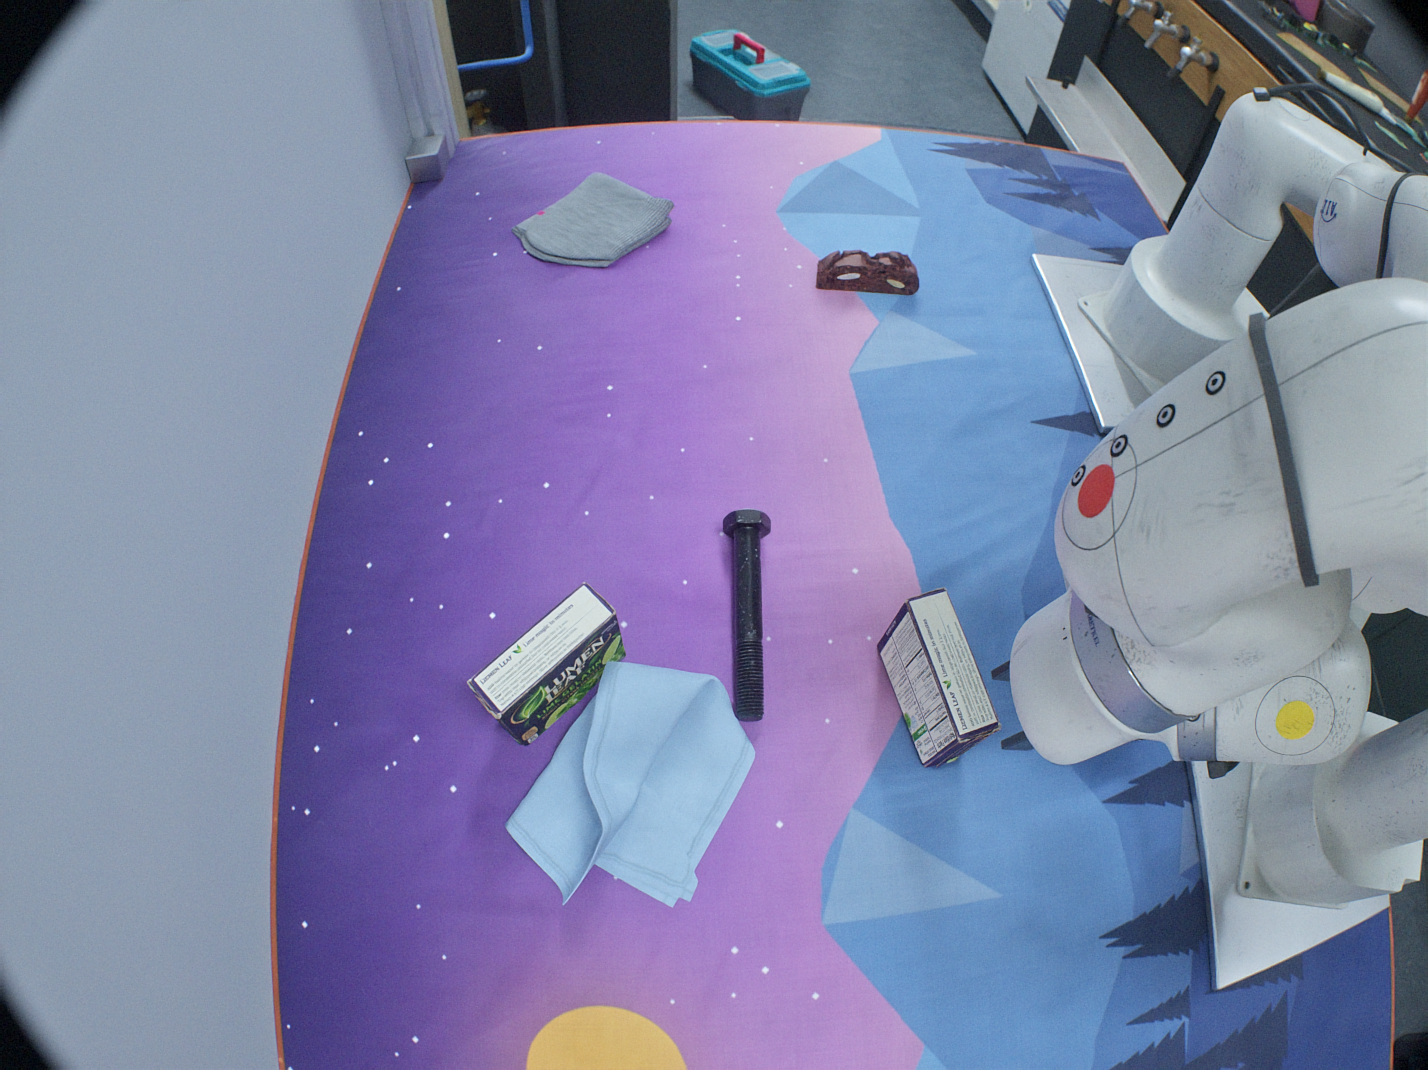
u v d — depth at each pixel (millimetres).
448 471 533
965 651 411
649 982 389
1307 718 274
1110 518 213
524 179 690
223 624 383
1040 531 532
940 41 2644
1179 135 1271
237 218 373
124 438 285
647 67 1640
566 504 525
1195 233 484
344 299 559
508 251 639
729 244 649
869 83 2396
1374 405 128
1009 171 737
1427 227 192
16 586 205
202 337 353
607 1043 370
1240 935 388
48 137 184
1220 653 218
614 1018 378
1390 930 384
